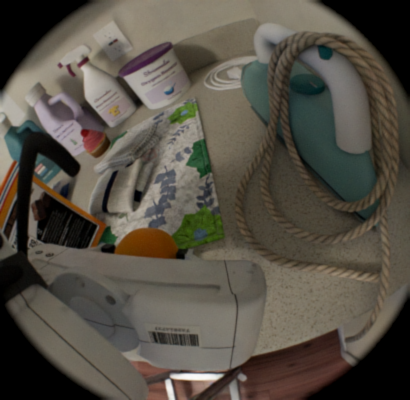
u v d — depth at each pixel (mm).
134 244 178
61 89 451
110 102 437
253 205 226
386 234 128
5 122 354
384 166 108
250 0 330
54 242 223
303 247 180
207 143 308
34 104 357
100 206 309
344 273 141
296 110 188
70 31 311
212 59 478
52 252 135
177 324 77
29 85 385
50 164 499
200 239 226
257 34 194
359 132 120
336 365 558
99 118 559
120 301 87
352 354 455
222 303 78
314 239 171
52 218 219
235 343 78
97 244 286
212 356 79
